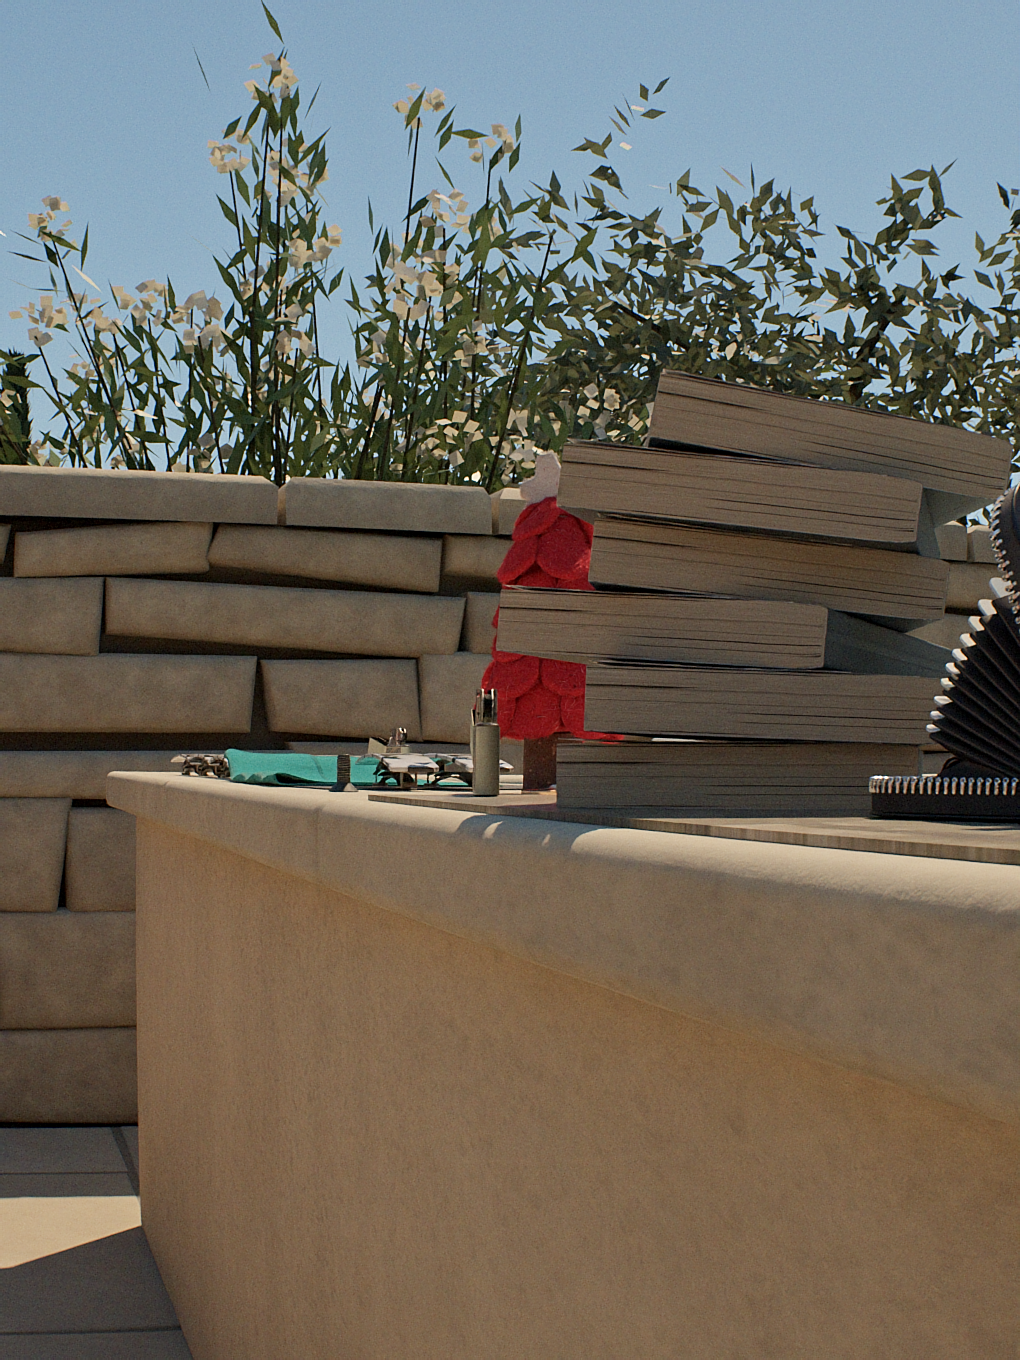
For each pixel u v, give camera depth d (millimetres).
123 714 2327
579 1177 474
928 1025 248
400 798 634
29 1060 2260
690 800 492
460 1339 585
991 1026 231
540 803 559
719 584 497
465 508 2465
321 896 835
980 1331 274
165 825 1283
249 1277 1047
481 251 3804
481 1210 565
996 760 379
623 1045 446
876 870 273
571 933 403
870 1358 310
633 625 506
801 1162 345
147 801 1387
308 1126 860
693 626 496
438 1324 614
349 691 2419
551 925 417
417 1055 652
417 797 638
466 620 2493
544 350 7618
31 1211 1811
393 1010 690
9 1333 1395
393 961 691
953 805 379
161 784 1295
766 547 495
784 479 480
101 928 2297
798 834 327
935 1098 250
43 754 2293
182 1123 1388
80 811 2307
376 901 603
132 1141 2191
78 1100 2276
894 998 258
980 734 381
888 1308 305
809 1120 343
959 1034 239
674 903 344
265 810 824
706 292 5098
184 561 2361
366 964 738
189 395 4603
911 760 473
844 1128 328
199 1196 1284
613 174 5372
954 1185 287
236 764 1170
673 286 5752
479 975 575
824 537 482
